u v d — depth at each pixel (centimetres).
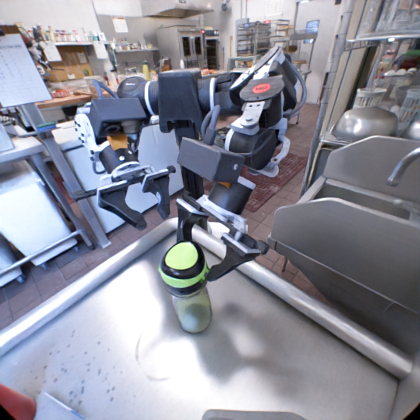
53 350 37.0
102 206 30.6
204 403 30.1
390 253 36.5
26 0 360.2
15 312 132.8
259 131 26.5
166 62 349.3
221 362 33.9
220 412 26.7
